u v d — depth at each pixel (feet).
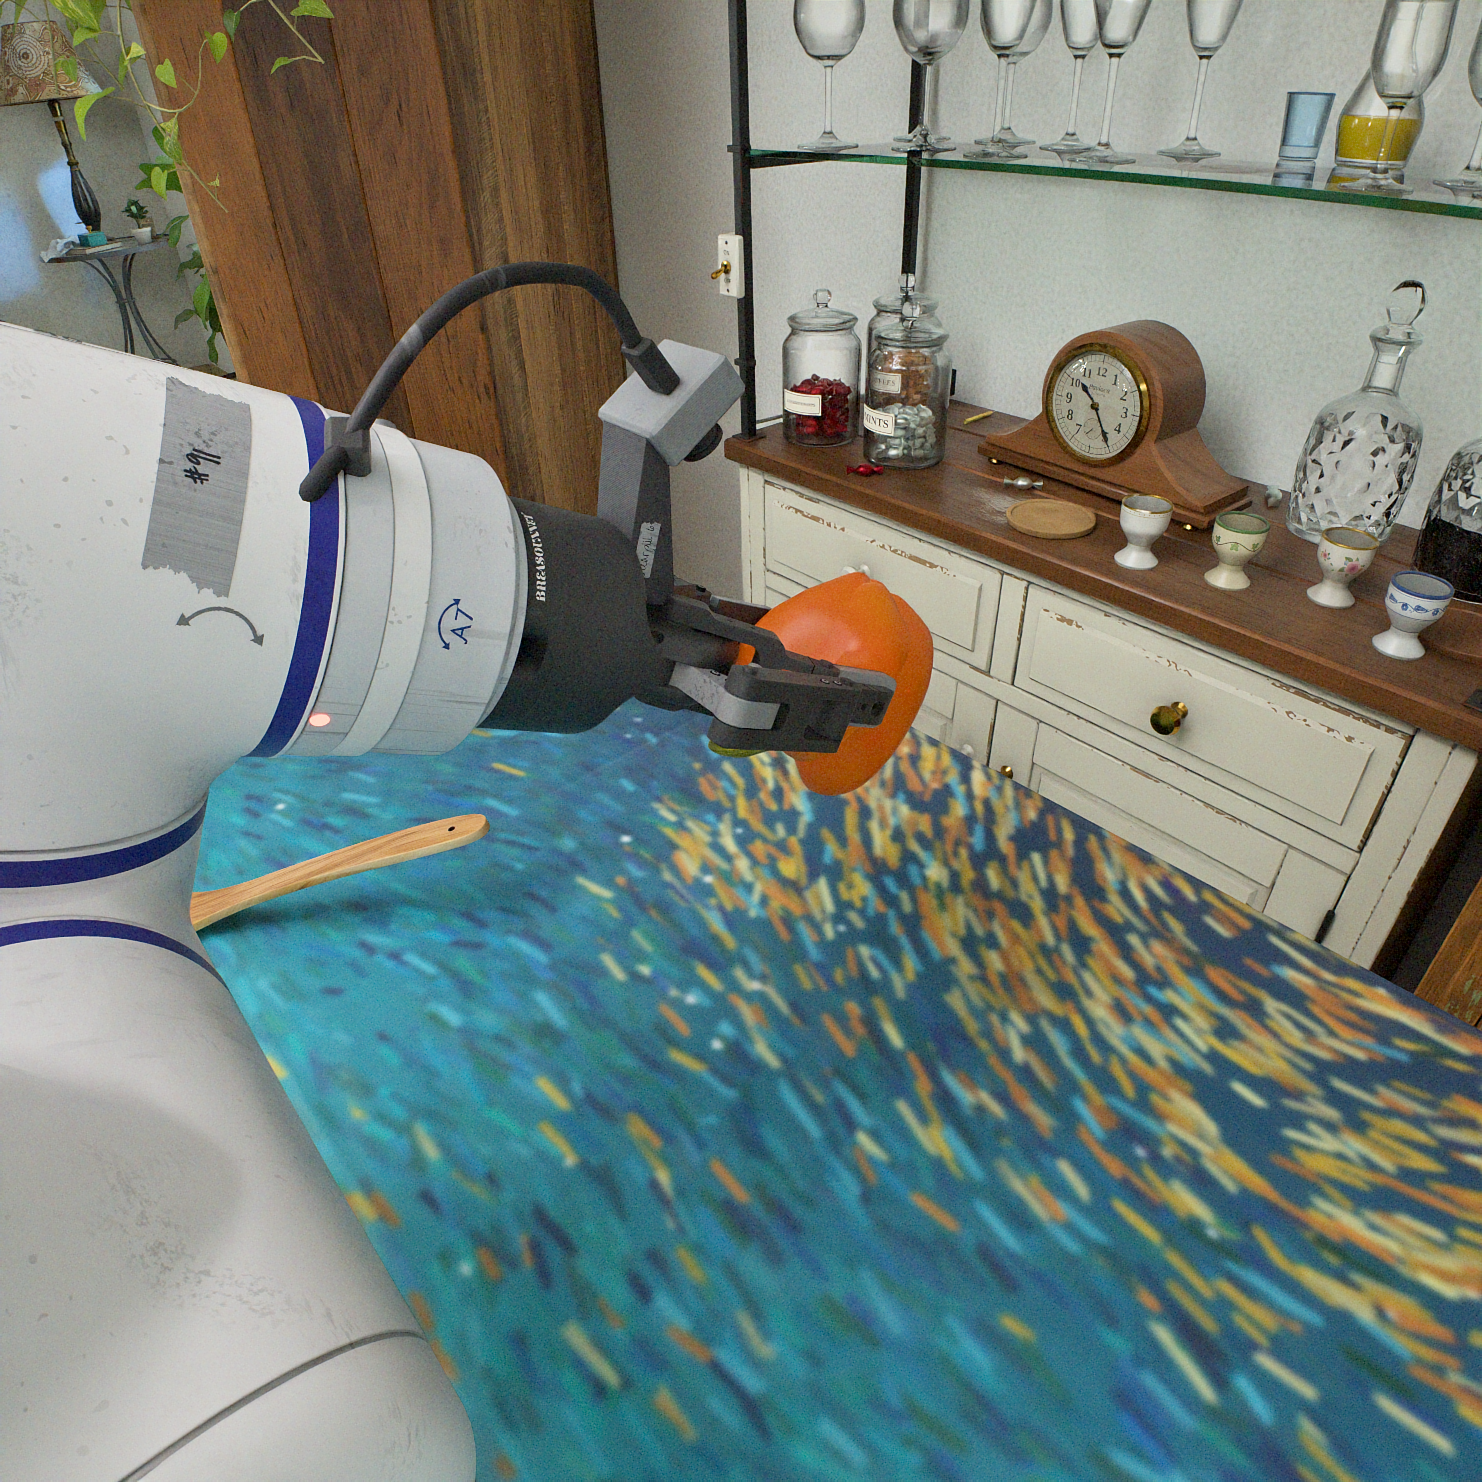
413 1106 1.428
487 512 0.857
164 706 0.716
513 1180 1.328
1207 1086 1.405
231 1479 0.399
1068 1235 1.235
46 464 0.615
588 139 5.508
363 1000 1.597
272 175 4.074
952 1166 1.323
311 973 1.648
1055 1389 1.084
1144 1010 1.525
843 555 4.034
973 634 3.657
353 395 4.629
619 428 1.015
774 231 5.177
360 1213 1.291
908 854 1.845
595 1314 1.176
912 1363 1.117
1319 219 3.201
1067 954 1.627
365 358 4.508
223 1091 0.613
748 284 3.884
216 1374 0.431
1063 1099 1.401
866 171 4.561
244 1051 0.685
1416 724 2.484
